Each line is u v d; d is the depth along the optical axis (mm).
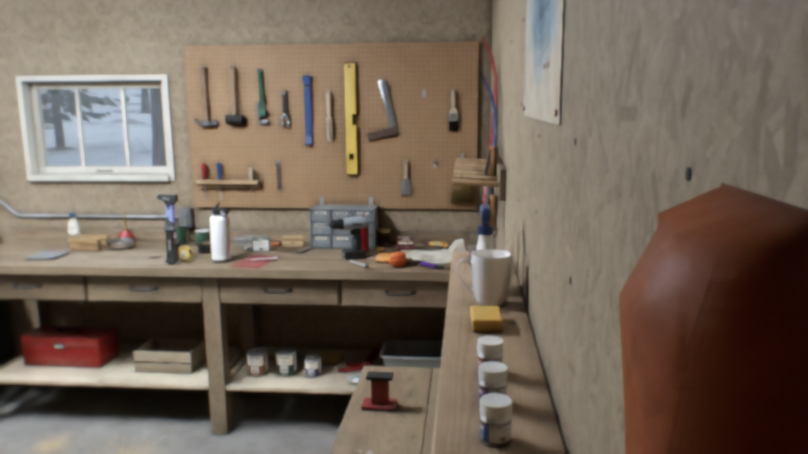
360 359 3808
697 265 137
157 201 3935
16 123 3925
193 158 3843
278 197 3840
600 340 618
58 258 3515
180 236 3826
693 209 170
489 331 1221
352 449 1665
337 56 3663
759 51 286
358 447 1674
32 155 3972
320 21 3660
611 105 580
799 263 124
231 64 3723
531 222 1287
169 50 3764
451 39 3615
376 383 1872
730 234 140
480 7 3571
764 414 128
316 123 3741
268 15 3679
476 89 3628
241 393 3997
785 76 262
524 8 1497
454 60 3610
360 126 3722
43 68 3849
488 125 3681
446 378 1021
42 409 3808
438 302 3263
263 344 4043
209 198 3878
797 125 252
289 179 3814
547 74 1020
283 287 3321
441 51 3608
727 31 322
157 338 3834
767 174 277
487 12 3572
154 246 3796
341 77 3682
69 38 3803
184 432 3530
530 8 1311
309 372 3557
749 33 296
